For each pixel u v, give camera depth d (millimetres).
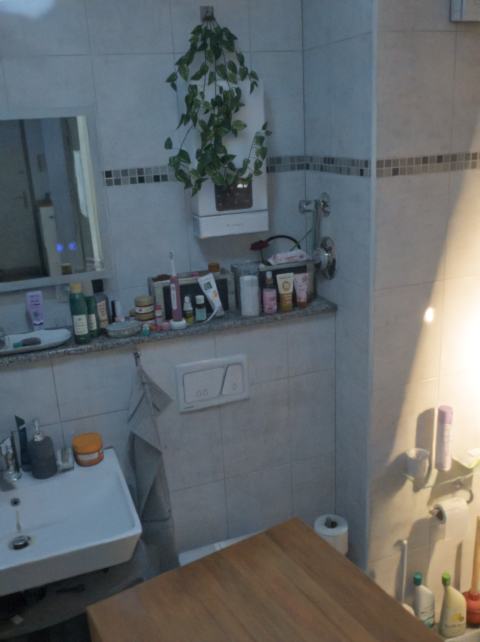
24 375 1796
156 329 1907
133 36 1840
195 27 1840
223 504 2164
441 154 1815
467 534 2312
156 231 2029
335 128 1912
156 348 1915
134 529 1549
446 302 1973
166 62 1893
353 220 1896
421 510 2193
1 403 1795
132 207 1980
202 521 2153
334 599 1048
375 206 1787
